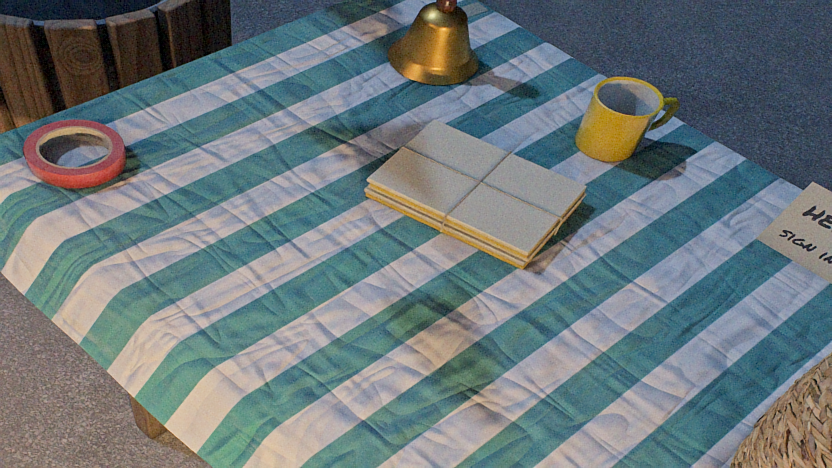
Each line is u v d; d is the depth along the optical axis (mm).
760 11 2702
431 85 1246
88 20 1279
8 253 1045
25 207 1032
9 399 1659
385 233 1067
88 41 1290
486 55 1301
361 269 1029
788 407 742
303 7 2485
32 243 1024
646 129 1148
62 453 1605
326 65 1247
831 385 710
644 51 2530
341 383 931
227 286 993
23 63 1313
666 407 958
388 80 1243
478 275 1042
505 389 949
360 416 910
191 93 1181
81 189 1057
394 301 1005
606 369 980
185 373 935
